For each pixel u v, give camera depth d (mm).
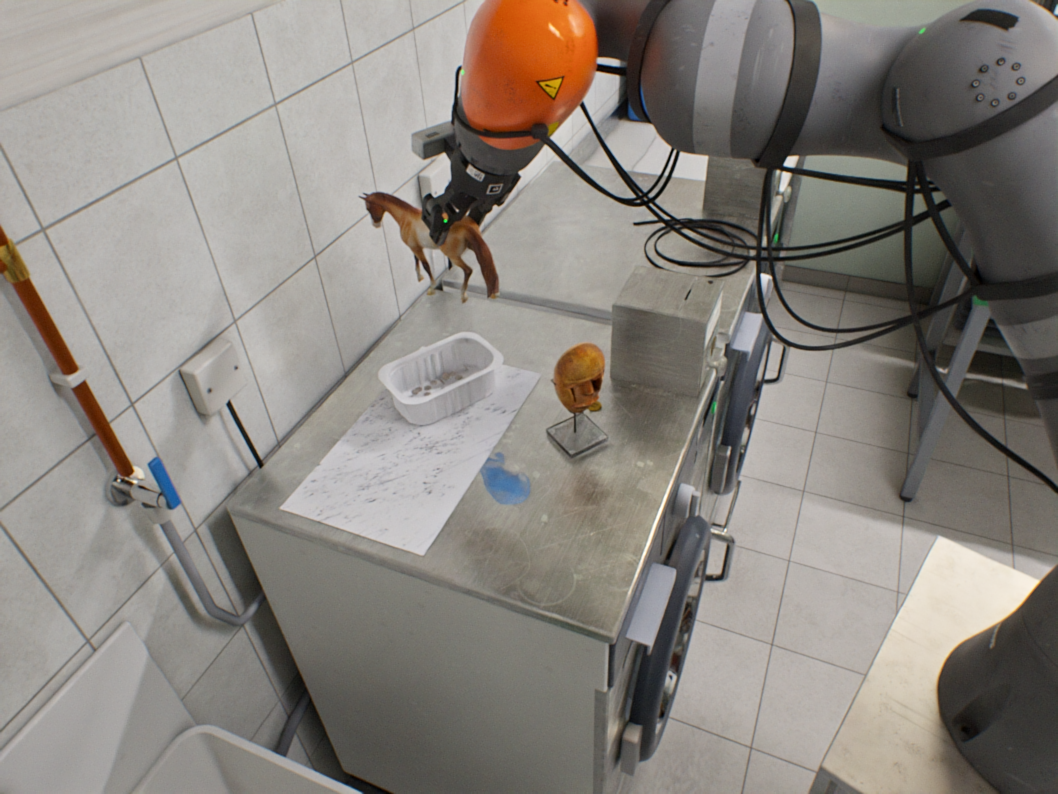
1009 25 540
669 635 1206
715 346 1310
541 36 673
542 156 2083
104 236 900
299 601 1212
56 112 816
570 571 994
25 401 856
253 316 1164
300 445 1198
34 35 786
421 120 1479
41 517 907
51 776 994
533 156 827
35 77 796
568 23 681
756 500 2467
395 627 1135
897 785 847
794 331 3163
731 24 638
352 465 1158
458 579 991
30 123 794
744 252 1597
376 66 1310
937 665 953
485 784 1379
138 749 1130
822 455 2611
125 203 916
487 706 1177
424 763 1437
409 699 1280
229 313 1116
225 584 1246
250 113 1068
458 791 1456
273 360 1230
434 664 1160
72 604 977
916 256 3169
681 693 1976
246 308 1146
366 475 1140
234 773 1270
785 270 3424
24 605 913
